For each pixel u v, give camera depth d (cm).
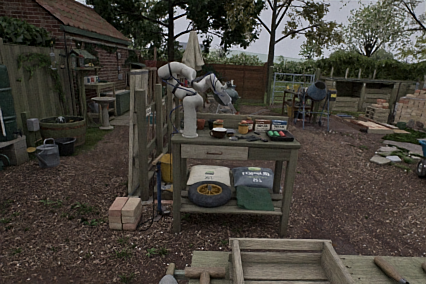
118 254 191.8
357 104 940.4
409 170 389.0
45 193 272.2
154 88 316.4
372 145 518.3
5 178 302.1
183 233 219.9
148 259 190.0
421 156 463.4
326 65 1008.6
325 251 75.4
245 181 279.1
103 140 462.7
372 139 568.7
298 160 409.9
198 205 220.3
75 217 234.9
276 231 230.3
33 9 542.7
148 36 1285.5
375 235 231.4
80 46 559.0
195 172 290.9
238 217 249.2
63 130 390.0
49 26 552.6
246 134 221.7
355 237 227.6
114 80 751.1
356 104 940.3
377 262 79.7
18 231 212.9
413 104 709.1
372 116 733.9
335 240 221.5
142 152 250.2
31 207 247.1
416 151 493.4
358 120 770.7
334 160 423.0
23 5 540.2
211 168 300.5
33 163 345.8
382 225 247.0
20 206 246.3
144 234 216.5
